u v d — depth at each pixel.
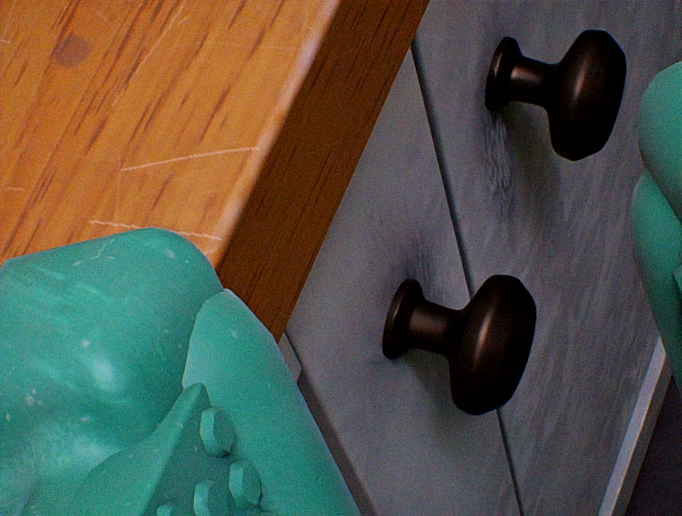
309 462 0.100
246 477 0.095
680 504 1.107
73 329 0.090
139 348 0.091
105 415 0.090
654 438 1.132
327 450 0.104
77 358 0.090
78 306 0.092
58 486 0.089
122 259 0.094
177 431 0.090
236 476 0.095
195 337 0.095
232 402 0.095
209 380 0.094
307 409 0.103
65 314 0.091
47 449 0.091
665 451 1.126
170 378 0.093
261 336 0.098
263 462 0.097
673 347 0.092
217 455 0.093
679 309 0.089
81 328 0.090
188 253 0.097
